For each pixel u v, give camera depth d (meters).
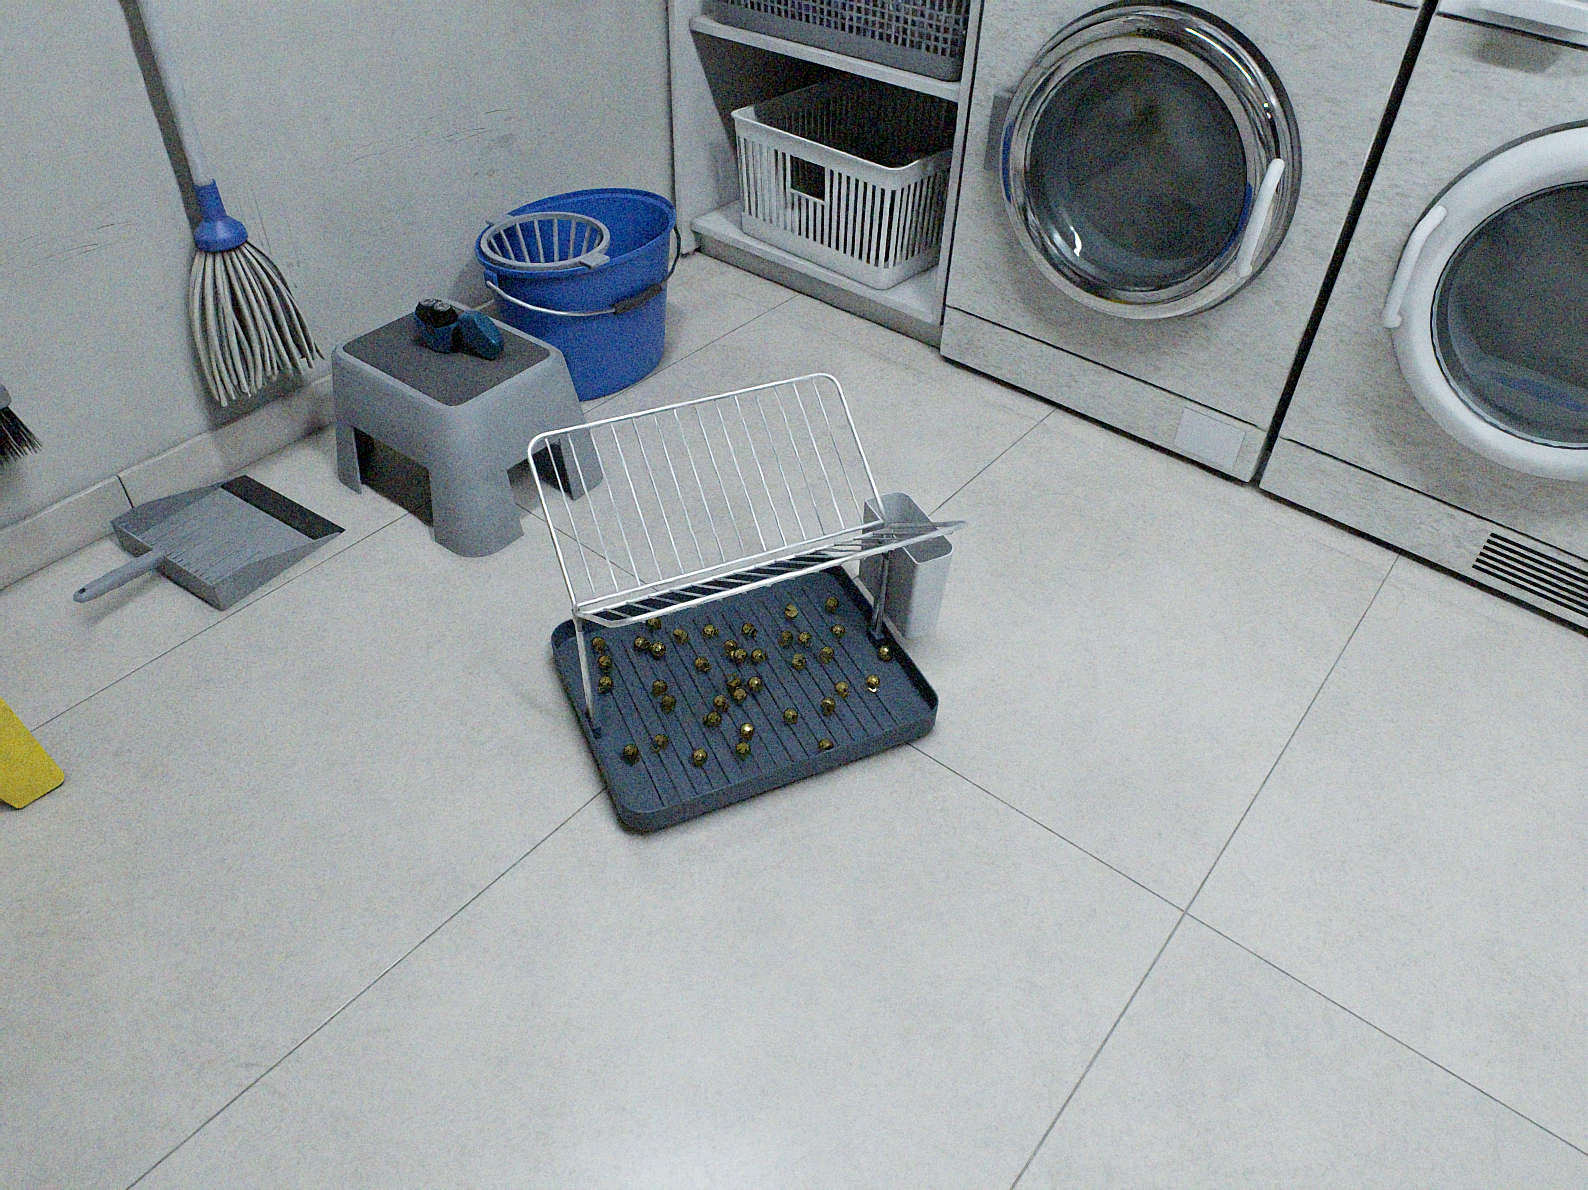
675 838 1.227
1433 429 1.502
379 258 1.756
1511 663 1.471
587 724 1.278
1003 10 1.585
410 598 1.504
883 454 1.790
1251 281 1.563
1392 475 1.574
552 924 1.142
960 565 1.590
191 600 1.488
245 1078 1.009
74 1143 0.956
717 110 2.170
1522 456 1.399
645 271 1.795
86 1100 0.985
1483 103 1.264
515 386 1.513
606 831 1.231
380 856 1.196
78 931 1.113
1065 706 1.392
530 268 1.680
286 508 1.637
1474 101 1.269
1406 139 1.338
